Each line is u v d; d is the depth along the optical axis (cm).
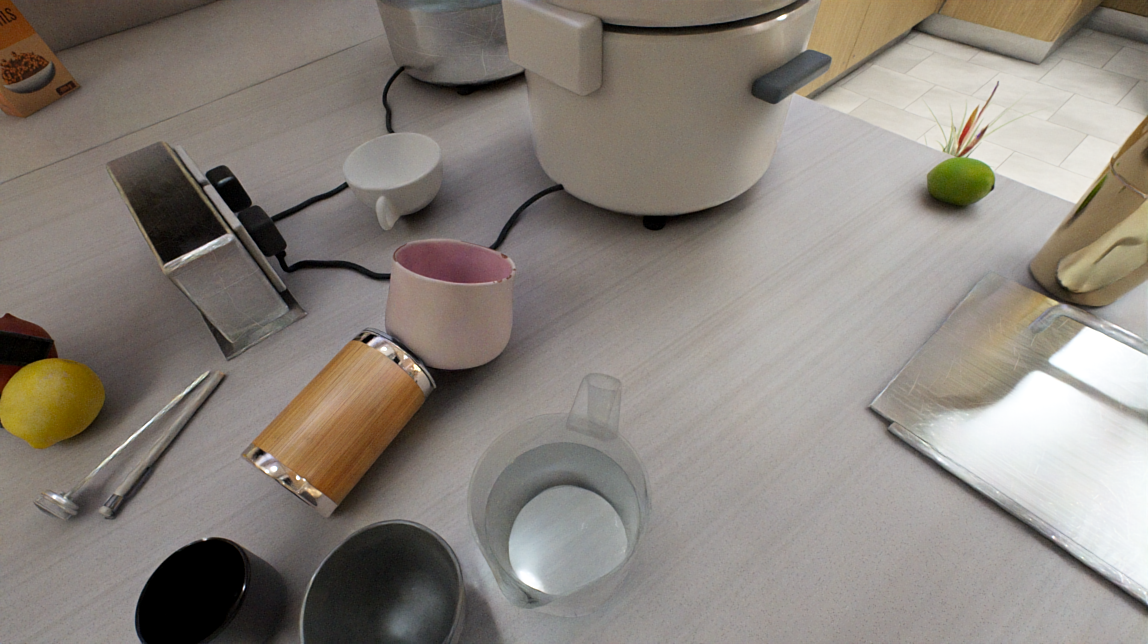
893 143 61.6
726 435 40.2
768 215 55.2
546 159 54.5
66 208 63.7
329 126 71.6
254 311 47.7
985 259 49.6
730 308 47.8
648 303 48.7
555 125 49.4
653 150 46.0
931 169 58.3
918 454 38.3
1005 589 32.7
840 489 37.1
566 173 52.7
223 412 44.2
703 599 33.4
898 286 48.2
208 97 79.1
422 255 44.2
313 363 46.8
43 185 67.1
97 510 39.5
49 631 34.5
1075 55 245.6
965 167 51.4
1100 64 239.5
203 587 32.7
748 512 36.6
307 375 46.0
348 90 77.6
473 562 35.6
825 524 35.7
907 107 227.4
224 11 100.4
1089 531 33.9
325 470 34.2
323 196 61.2
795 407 41.3
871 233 52.6
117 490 39.4
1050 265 45.6
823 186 57.5
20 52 76.3
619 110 43.8
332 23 93.5
